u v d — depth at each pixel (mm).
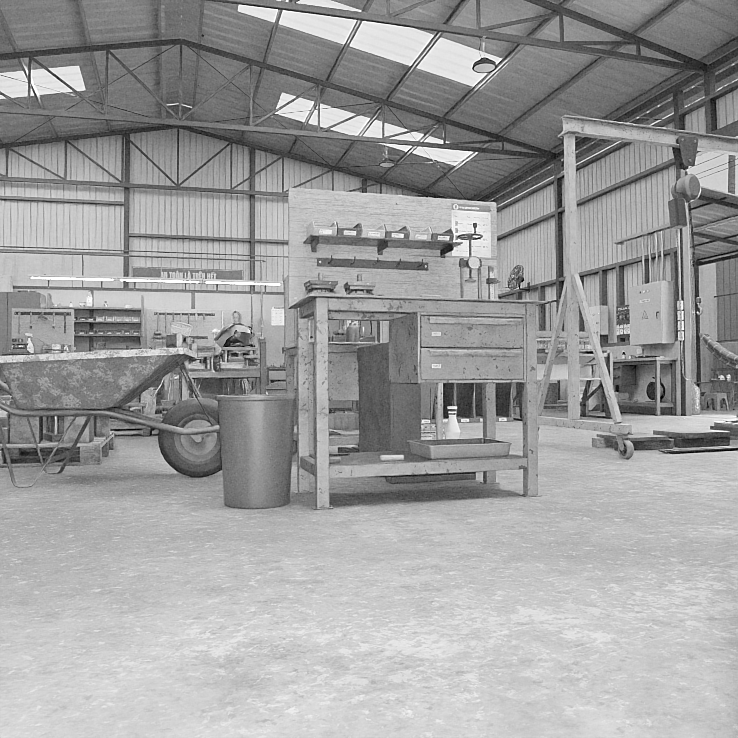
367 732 987
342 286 3248
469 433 6618
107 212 14145
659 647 1287
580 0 8224
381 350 3569
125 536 2266
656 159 10002
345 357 4251
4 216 13612
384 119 11605
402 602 1583
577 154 12420
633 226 10521
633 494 3027
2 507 2778
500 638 1351
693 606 1517
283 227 15157
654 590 1641
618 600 1572
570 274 4944
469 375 2937
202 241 14665
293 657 1265
